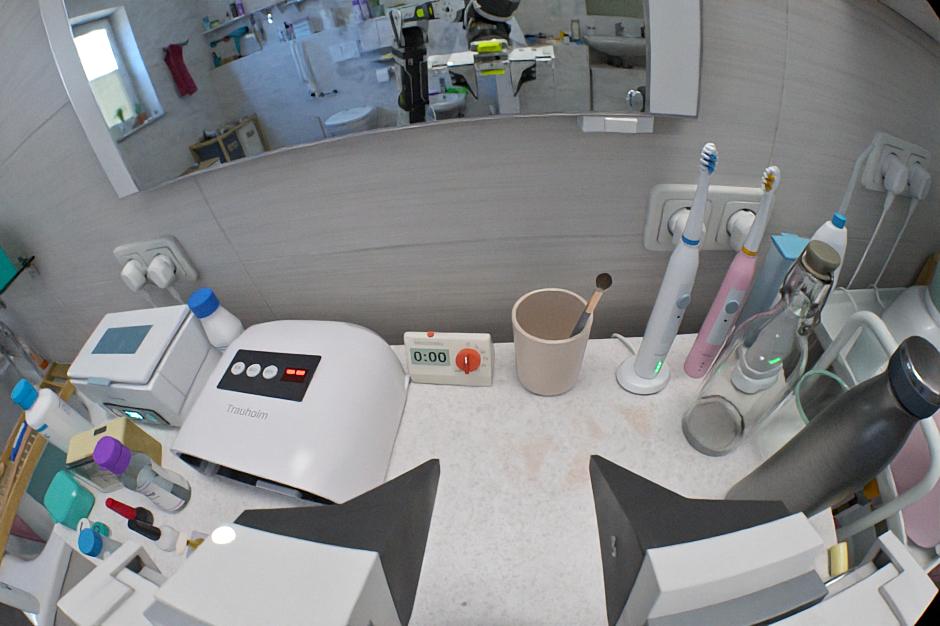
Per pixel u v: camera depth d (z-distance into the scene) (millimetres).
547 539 272
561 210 360
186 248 446
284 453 274
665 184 318
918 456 126
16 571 329
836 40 154
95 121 277
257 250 438
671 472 289
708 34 206
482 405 385
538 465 326
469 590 250
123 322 420
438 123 282
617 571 68
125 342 385
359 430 310
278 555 60
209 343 450
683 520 61
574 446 333
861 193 256
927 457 113
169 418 387
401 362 445
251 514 76
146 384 344
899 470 147
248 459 271
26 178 360
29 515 776
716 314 294
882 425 98
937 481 90
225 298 511
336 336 367
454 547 281
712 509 62
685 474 283
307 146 335
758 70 213
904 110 158
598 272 409
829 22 145
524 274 424
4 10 148
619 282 416
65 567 395
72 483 311
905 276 306
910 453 139
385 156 338
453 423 375
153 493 295
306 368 332
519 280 431
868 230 284
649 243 361
